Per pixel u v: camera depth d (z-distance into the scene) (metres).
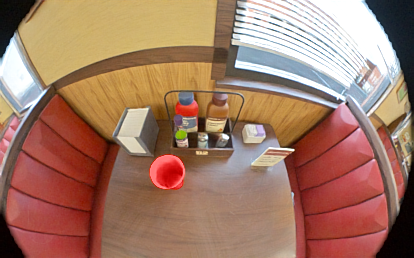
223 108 0.376
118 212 0.322
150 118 0.418
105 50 0.282
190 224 0.326
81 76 0.336
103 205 0.546
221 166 0.444
